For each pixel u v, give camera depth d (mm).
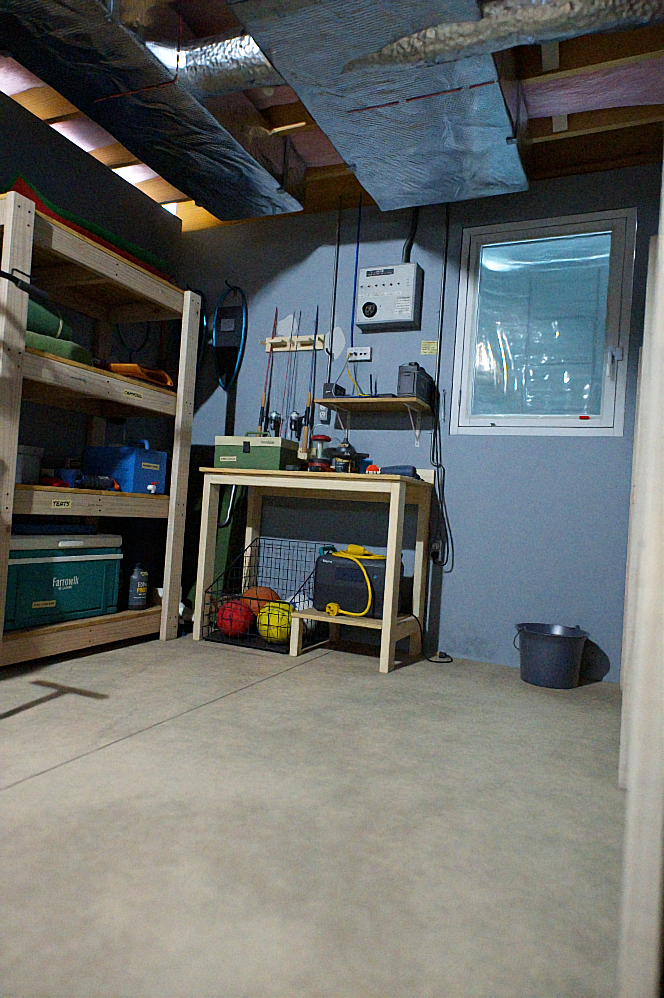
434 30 1959
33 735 1782
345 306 3471
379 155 2658
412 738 1957
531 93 2605
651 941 724
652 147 3036
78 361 2765
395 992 915
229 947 984
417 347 3294
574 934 1073
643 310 2872
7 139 2841
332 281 3509
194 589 3549
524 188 2839
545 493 3006
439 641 3179
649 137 3043
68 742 1748
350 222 3481
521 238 3115
